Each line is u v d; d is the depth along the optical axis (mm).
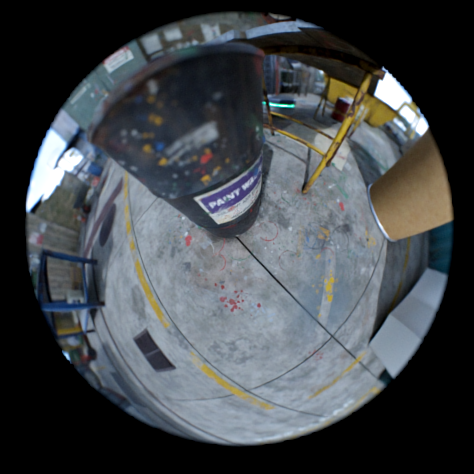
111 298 546
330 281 422
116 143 57
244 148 153
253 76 59
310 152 694
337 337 296
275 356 336
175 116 65
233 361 351
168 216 679
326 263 456
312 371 237
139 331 436
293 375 255
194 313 470
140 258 619
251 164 201
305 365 272
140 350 369
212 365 348
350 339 259
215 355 373
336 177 593
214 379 296
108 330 412
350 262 424
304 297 427
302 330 368
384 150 640
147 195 807
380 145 685
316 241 499
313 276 450
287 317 409
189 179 153
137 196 846
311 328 361
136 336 418
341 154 660
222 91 61
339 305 366
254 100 92
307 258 483
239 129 117
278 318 415
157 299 513
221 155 138
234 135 121
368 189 507
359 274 388
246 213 371
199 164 135
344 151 670
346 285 392
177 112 62
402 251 297
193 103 61
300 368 270
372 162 591
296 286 451
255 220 550
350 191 545
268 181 641
